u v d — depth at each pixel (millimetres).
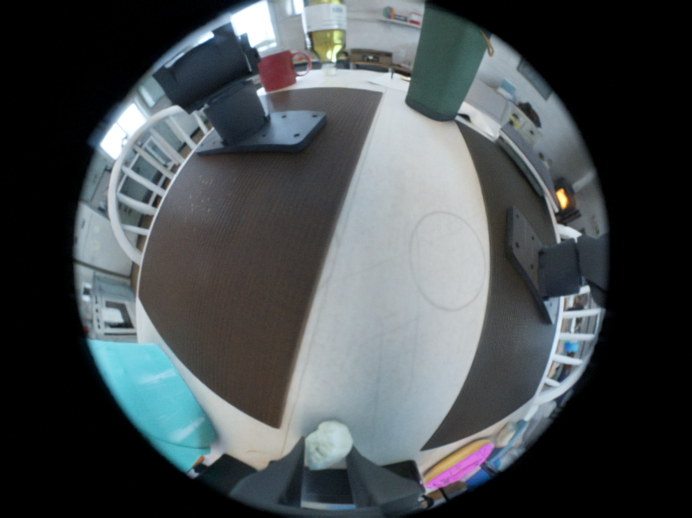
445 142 128
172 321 85
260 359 81
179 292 92
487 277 92
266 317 89
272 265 96
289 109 146
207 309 89
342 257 99
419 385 76
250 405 71
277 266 96
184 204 116
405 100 143
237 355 81
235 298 91
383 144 123
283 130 116
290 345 85
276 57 103
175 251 102
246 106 86
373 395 76
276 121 122
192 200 116
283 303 91
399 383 78
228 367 79
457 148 126
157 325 82
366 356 84
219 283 94
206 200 113
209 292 92
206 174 123
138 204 124
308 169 114
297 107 147
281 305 90
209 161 130
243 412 67
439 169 116
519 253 82
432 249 98
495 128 166
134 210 828
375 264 97
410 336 86
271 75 143
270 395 75
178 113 114
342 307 92
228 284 94
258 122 115
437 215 104
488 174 115
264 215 105
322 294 94
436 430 59
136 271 890
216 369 77
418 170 115
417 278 94
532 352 62
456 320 86
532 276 75
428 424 63
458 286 92
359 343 86
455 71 52
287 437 64
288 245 99
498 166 122
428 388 75
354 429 68
